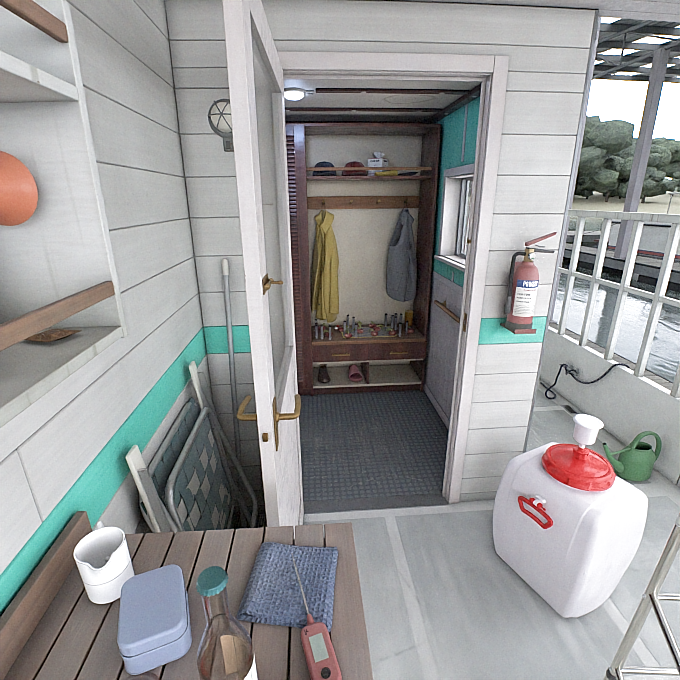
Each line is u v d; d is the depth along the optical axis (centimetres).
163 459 113.0
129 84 97.4
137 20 102.4
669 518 184.6
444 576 158.9
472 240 157.9
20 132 46.5
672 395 207.8
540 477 144.4
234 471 183.8
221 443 142.8
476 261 157.0
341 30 129.0
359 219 302.1
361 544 174.8
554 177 149.4
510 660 128.4
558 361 307.4
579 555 128.8
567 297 295.1
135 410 96.5
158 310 113.3
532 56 135.2
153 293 110.0
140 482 88.7
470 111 209.1
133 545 69.7
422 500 199.9
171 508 96.9
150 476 89.3
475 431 185.6
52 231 50.6
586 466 138.2
